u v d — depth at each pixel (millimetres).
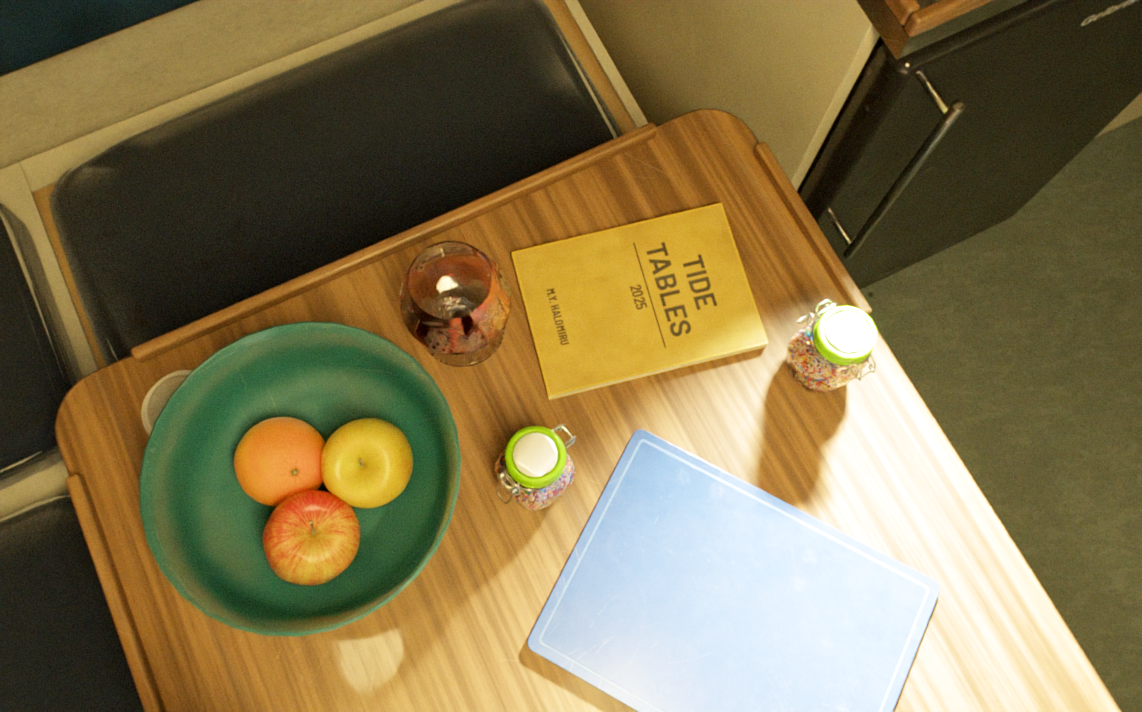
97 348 1263
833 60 935
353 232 1238
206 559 798
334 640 830
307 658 825
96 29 1141
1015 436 1646
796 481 873
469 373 902
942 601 843
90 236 1236
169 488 794
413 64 1313
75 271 1227
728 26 1107
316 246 1232
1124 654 1543
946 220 1494
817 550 849
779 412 892
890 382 902
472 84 1305
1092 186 1787
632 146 968
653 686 813
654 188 960
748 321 906
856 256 1433
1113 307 1717
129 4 1131
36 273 1247
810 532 853
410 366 804
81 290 1220
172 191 1254
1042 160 1431
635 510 857
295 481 804
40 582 1107
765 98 1098
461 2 1350
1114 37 1068
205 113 1290
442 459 819
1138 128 1823
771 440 884
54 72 1244
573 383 886
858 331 813
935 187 1287
